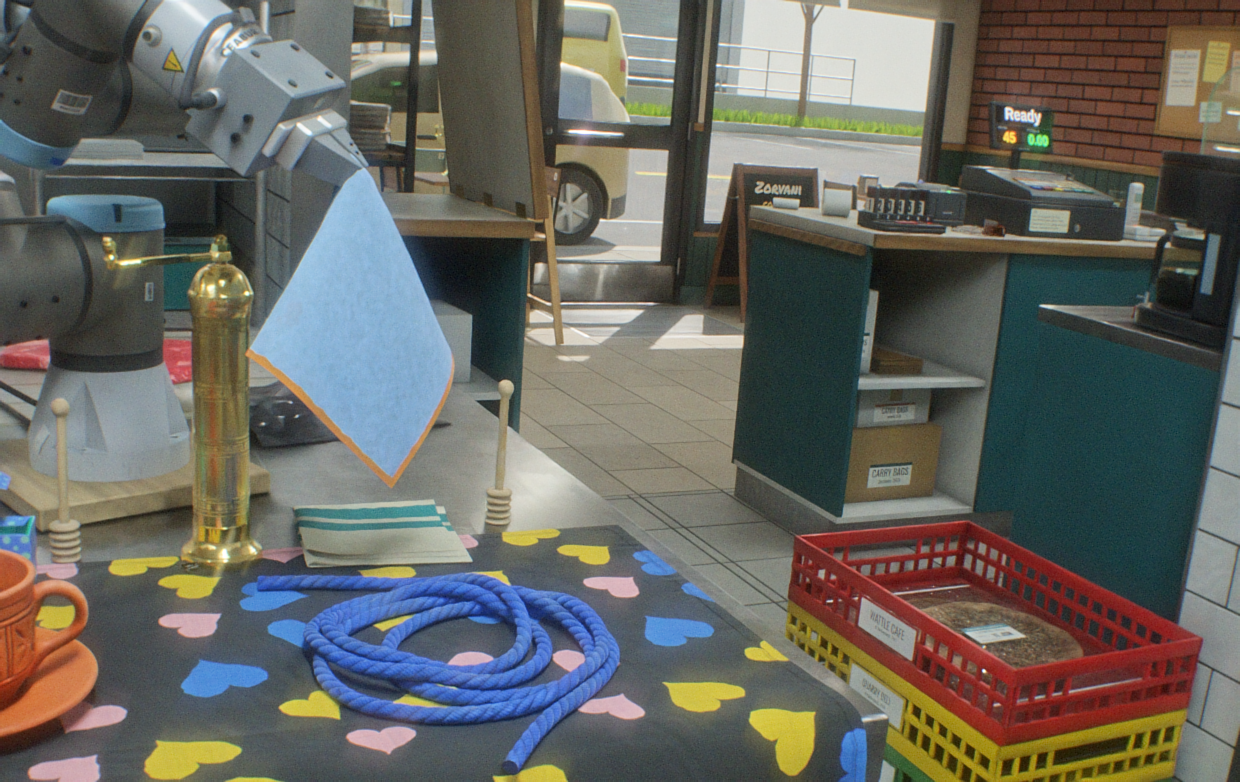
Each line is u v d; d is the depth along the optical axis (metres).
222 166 2.898
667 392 5.718
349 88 2.850
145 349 0.997
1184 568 2.071
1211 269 2.167
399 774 0.629
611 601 0.874
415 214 3.092
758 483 4.146
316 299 0.776
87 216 0.947
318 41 2.795
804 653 0.815
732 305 8.283
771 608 3.357
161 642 0.757
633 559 0.956
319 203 2.893
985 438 3.873
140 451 0.991
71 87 0.786
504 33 3.061
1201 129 6.822
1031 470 2.549
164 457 1.010
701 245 8.089
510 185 3.228
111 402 0.981
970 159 8.636
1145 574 2.282
